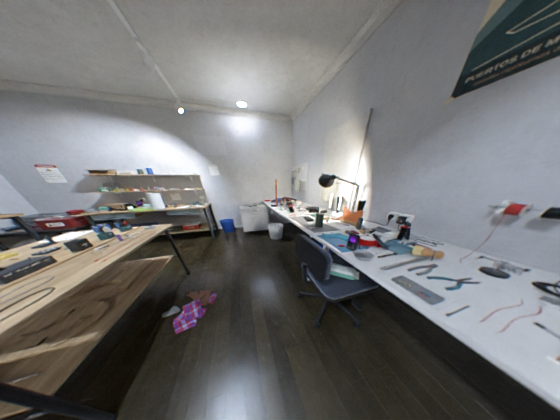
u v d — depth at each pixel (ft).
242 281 4.585
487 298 1.457
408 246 2.503
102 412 1.793
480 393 2.101
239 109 6.985
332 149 5.269
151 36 3.504
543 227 1.848
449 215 2.666
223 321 3.262
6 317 1.260
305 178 7.716
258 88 5.485
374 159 3.865
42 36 3.464
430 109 2.651
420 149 2.895
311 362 2.494
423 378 2.270
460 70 2.247
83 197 7.054
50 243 2.823
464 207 2.469
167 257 4.327
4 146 5.639
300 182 8.012
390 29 3.008
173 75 4.766
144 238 3.088
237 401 2.060
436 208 2.825
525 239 1.983
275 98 6.150
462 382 2.218
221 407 2.007
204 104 6.528
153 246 7.299
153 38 3.552
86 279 1.787
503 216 1.908
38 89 5.204
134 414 1.958
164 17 3.110
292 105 6.727
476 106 2.167
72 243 2.377
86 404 2.054
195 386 2.220
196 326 3.157
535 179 1.841
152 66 3.827
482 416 1.897
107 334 3.016
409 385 2.195
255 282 4.530
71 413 1.536
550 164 1.738
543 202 1.819
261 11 3.029
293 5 2.935
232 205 9.389
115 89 5.415
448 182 2.600
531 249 1.954
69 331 2.128
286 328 3.083
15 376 1.661
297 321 3.235
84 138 6.140
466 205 2.443
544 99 1.704
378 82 3.419
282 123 7.983
